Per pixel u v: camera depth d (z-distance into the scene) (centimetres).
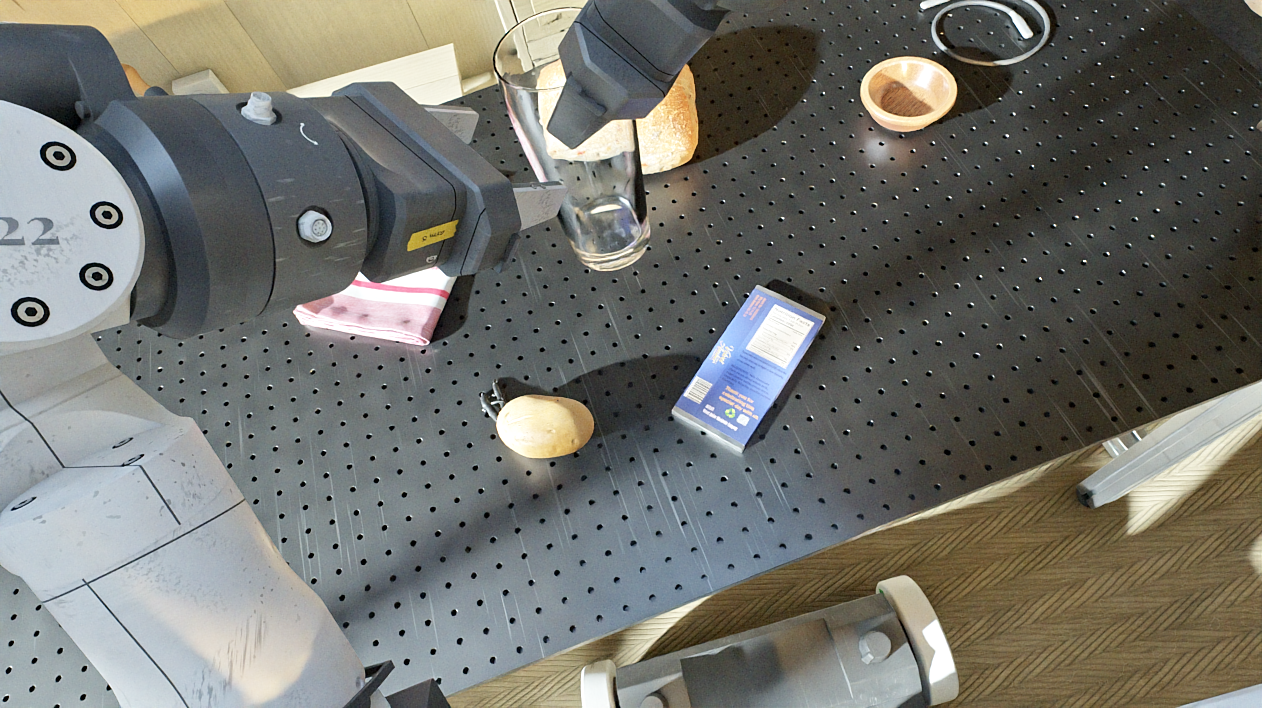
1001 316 71.1
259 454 75.2
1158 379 66.0
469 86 170.3
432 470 71.7
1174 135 78.2
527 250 83.0
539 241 83.3
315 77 160.0
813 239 78.3
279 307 28.7
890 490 64.7
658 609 62.6
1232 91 79.8
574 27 32.8
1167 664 121.2
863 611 112.9
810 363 71.5
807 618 114.9
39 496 23.5
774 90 89.3
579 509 67.8
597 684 115.0
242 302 26.4
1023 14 89.5
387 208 30.6
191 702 24.1
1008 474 63.9
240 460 75.2
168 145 23.5
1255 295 68.5
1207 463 135.1
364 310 80.6
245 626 25.0
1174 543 129.5
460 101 96.2
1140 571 128.2
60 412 26.0
